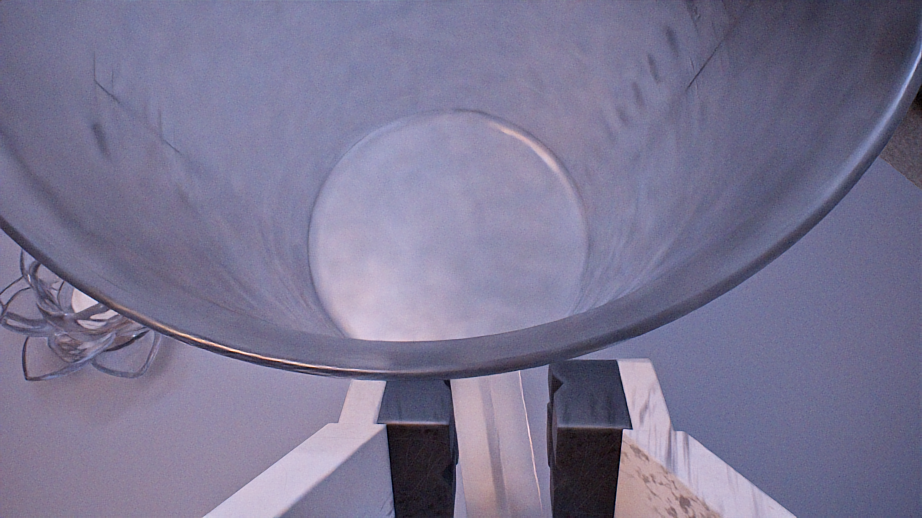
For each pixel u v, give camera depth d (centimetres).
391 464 9.2
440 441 8.9
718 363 44.0
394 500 9.5
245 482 39.2
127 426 40.5
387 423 8.8
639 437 8.4
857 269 48.0
